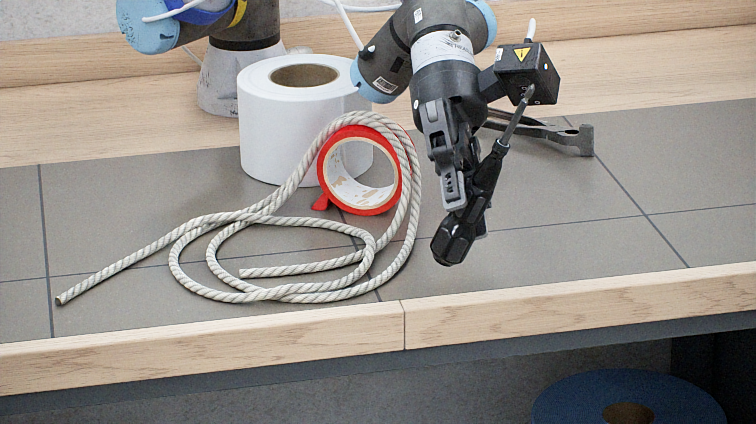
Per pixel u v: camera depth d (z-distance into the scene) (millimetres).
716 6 2473
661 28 2470
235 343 1708
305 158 1937
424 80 1756
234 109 2201
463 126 1729
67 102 2266
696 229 1883
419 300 1748
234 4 2133
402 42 1843
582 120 2174
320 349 1729
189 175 2042
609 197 1963
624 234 1875
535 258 1827
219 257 1844
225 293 1747
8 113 2235
